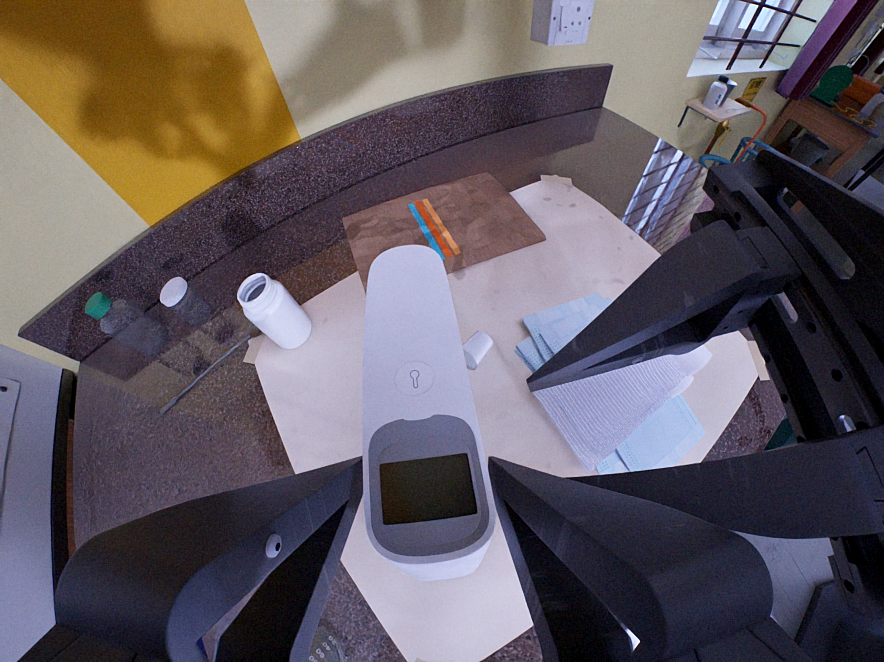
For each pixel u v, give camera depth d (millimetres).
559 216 382
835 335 51
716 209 98
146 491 243
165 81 205
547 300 323
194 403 290
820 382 70
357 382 293
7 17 98
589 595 53
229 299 355
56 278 253
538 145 472
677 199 402
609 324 81
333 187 427
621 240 360
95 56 152
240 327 333
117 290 312
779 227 65
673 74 595
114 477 249
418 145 448
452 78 391
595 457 230
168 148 255
